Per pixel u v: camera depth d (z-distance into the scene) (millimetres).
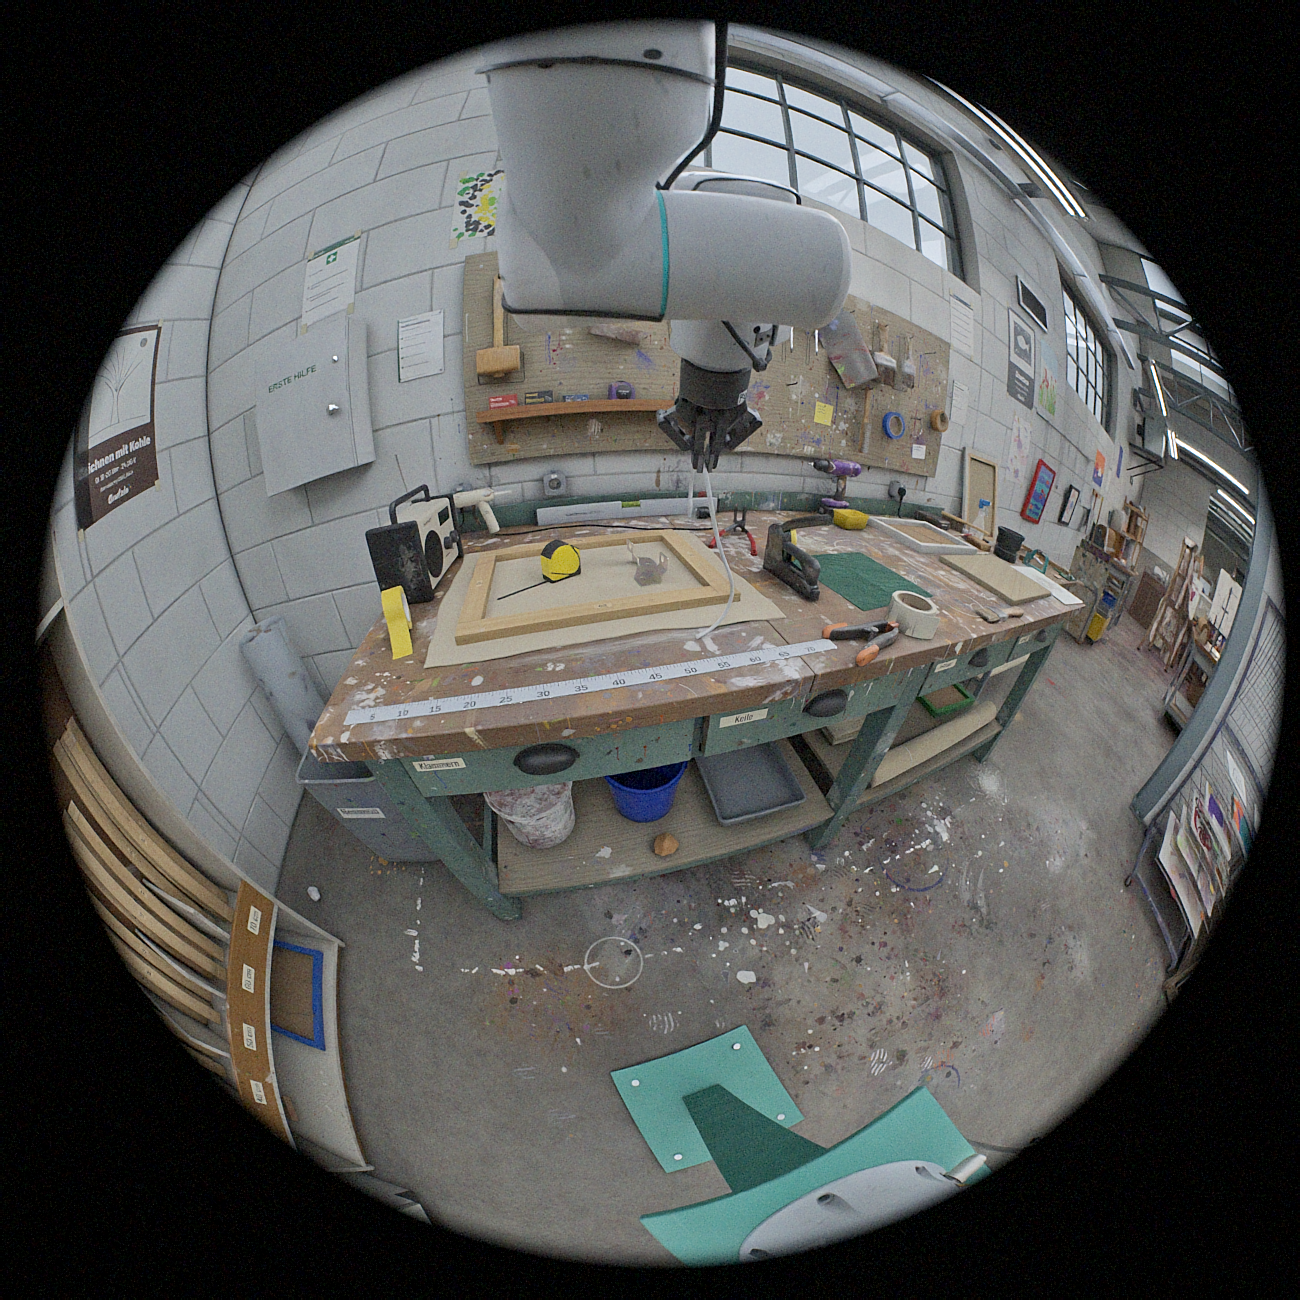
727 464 1219
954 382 1168
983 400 1244
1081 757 1246
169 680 467
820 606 705
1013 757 1358
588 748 566
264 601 953
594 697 485
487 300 715
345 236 391
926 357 1060
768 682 515
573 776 593
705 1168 265
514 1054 555
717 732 622
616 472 1148
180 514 485
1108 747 1240
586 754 572
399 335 703
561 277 141
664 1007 723
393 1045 461
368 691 469
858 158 518
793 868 1085
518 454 1005
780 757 1149
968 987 587
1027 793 1166
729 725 619
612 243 125
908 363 1025
